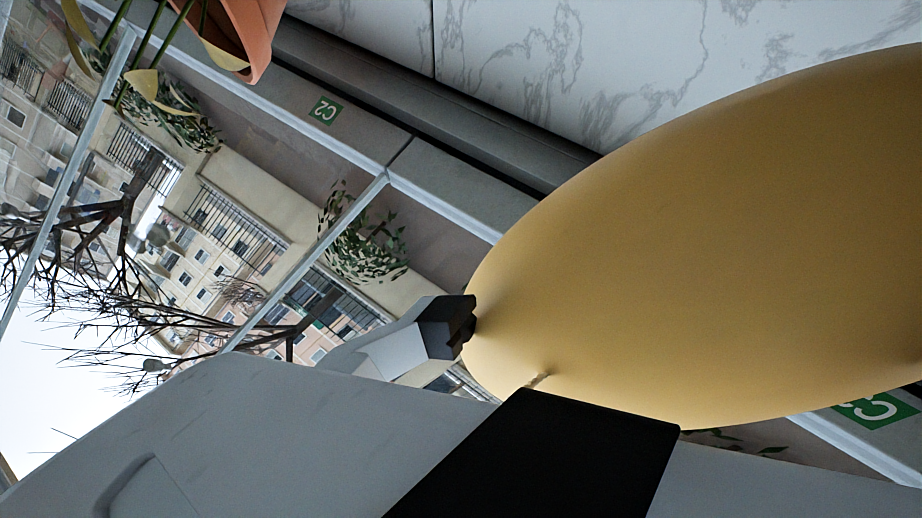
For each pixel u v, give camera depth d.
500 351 0.065
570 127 0.176
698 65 0.122
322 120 0.266
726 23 0.109
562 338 0.051
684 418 0.053
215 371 0.064
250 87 0.292
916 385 0.166
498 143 0.204
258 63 0.190
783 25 0.102
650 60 0.130
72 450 0.052
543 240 0.051
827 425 0.168
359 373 0.056
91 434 0.055
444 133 0.219
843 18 0.094
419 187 0.240
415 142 0.237
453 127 0.214
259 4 0.166
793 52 0.105
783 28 0.102
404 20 0.188
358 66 0.236
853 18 0.093
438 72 0.203
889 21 0.090
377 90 0.232
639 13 0.121
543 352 0.056
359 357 0.057
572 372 0.054
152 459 0.052
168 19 0.326
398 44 0.205
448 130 0.215
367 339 0.061
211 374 0.063
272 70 0.281
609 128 0.163
